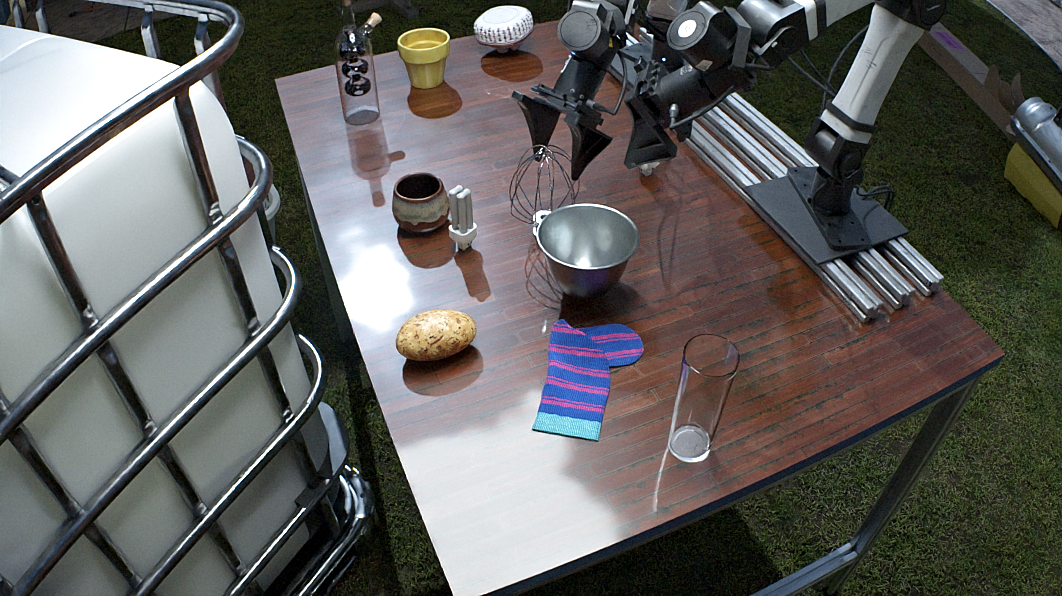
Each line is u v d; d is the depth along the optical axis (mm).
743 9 864
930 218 2501
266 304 1115
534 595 1549
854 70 989
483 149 1320
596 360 963
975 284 2266
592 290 990
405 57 1422
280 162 2712
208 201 901
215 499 1106
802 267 1104
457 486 837
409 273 1089
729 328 1014
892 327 1015
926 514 1669
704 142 1289
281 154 2755
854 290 1025
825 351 984
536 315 1030
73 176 754
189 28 3689
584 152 1051
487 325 1016
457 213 1085
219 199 946
